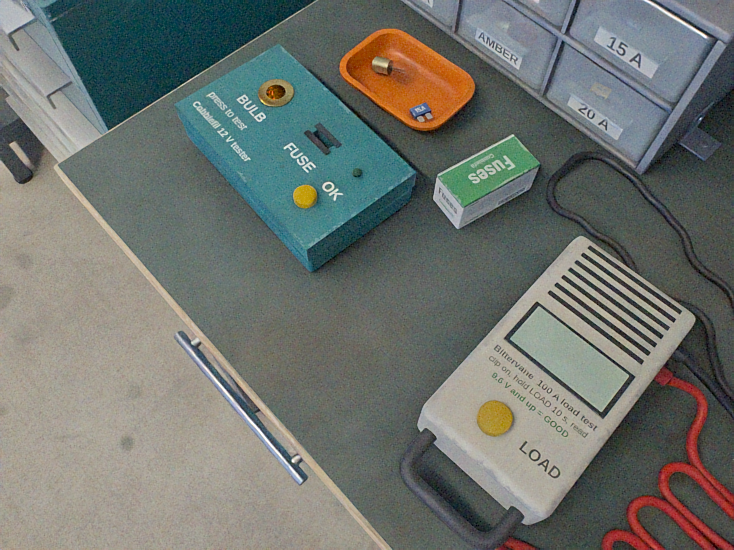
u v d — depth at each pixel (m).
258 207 0.558
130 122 0.635
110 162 0.612
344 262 0.563
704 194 0.595
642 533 0.455
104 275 1.543
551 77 0.623
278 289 0.551
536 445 0.431
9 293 1.521
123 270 1.549
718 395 0.494
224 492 1.315
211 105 0.580
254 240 0.573
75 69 0.667
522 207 0.589
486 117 0.637
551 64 0.604
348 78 0.631
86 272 1.546
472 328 0.534
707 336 0.525
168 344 1.462
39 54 0.748
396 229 0.578
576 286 0.485
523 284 0.553
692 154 0.616
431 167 0.609
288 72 0.598
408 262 0.563
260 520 1.290
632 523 0.458
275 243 0.572
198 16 0.733
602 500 0.472
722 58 0.482
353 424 0.498
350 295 0.548
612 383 0.449
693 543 0.458
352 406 0.504
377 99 0.619
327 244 0.530
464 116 0.638
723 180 0.602
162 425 1.378
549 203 0.585
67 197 1.645
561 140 0.624
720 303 0.545
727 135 0.627
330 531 1.281
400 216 0.584
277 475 1.330
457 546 0.458
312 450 0.489
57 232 1.598
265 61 0.604
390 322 0.537
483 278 0.556
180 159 0.614
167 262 0.563
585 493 0.474
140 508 1.301
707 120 0.635
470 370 0.455
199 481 1.325
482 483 0.457
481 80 0.659
